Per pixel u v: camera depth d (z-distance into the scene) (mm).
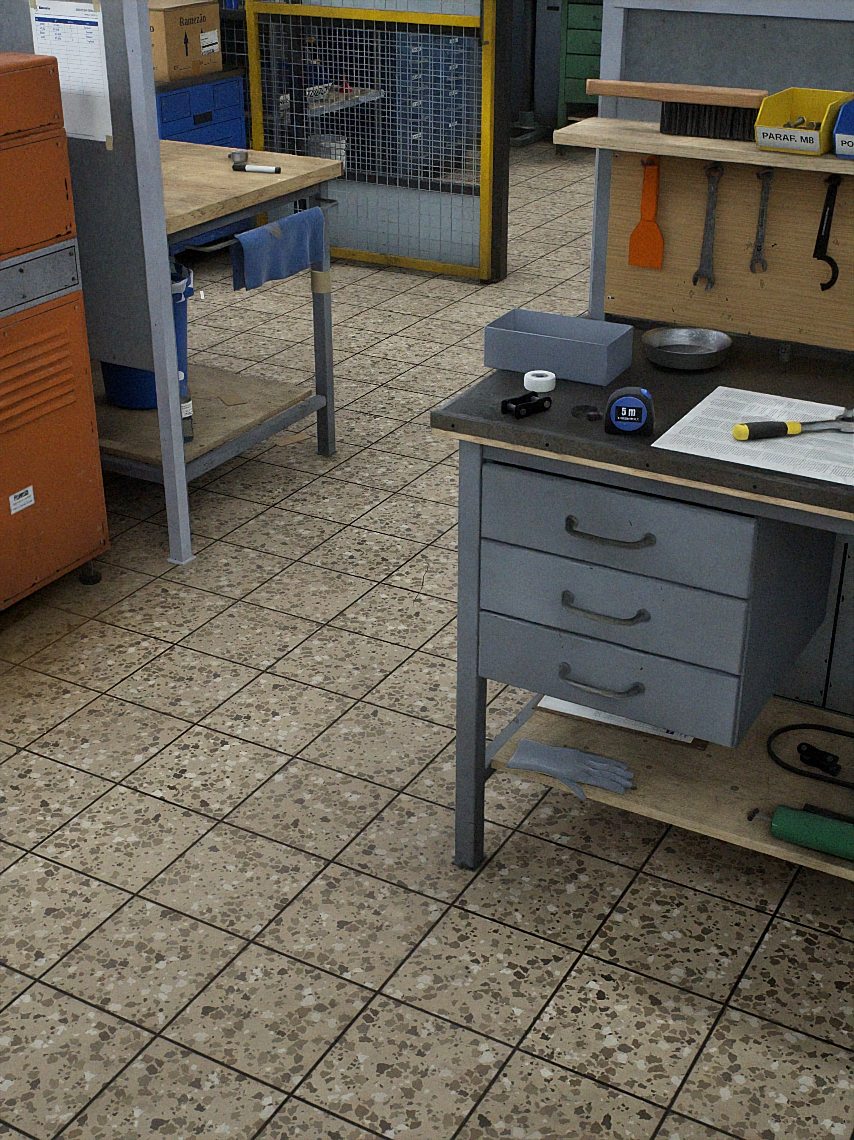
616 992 2412
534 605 2389
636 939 2527
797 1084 2236
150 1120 2174
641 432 2207
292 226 3868
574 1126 2164
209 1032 2333
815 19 2427
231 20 6864
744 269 2537
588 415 2260
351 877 2676
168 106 5885
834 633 2916
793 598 2449
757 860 2719
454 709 3184
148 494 4205
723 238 2534
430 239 6141
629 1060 2280
